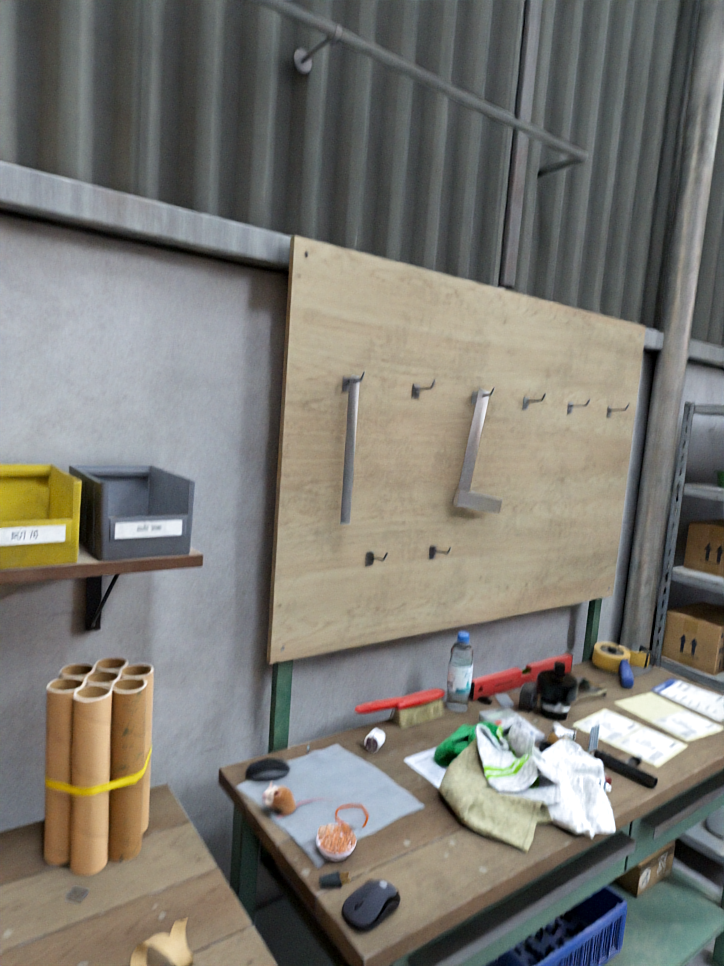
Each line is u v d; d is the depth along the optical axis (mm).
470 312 1528
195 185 1195
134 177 1130
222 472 1306
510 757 1333
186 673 1321
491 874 1059
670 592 2501
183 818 1144
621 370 1932
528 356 1673
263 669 1432
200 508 1289
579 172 1848
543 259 1811
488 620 1871
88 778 972
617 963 1607
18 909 918
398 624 1532
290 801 1171
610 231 1998
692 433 2428
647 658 2010
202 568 1310
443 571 1598
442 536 1578
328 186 1388
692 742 1567
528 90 1680
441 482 1550
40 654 1146
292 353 1259
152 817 1140
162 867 1020
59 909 923
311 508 1337
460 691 1622
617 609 2286
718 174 2311
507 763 1321
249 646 1402
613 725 1624
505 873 1063
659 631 2334
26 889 955
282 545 1307
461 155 1581
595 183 1919
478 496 1579
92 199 1048
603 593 2047
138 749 1016
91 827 984
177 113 1180
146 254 1158
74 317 1102
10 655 1117
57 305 1084
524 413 1696
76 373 1116
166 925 909
